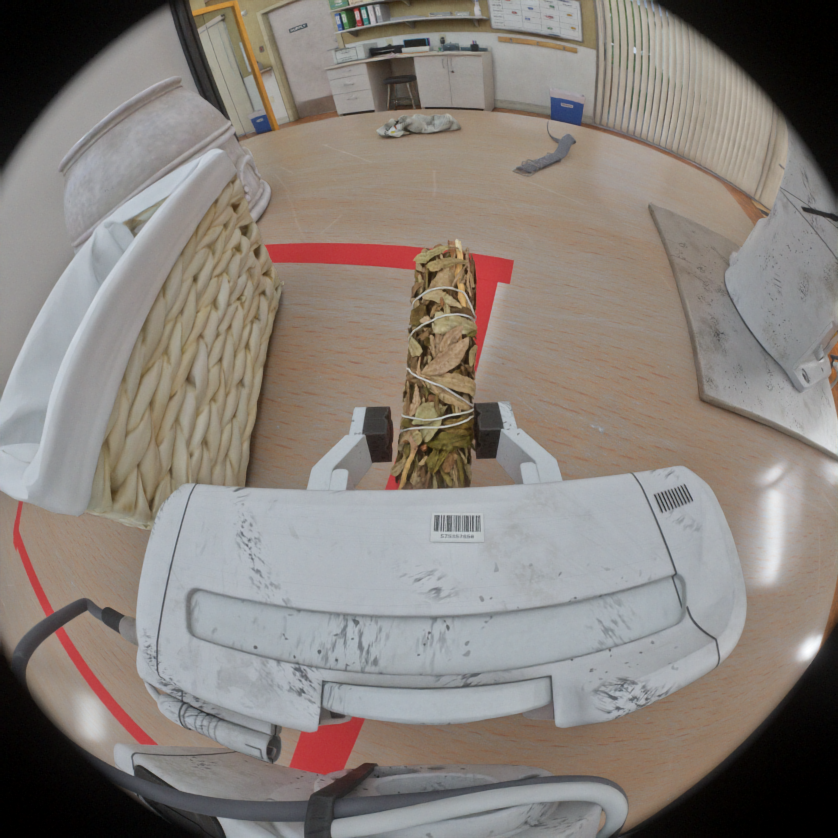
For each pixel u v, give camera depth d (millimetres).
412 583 78
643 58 1108
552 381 203
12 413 91
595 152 375
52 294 128
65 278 137
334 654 66
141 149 174
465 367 132
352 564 82
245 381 200
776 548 118
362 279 266
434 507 93
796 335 139
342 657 66
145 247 101
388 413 136
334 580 79
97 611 73
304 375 229
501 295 240
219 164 147
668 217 269
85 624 149
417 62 1870
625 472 171
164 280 118
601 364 204
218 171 146
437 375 130
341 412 212
